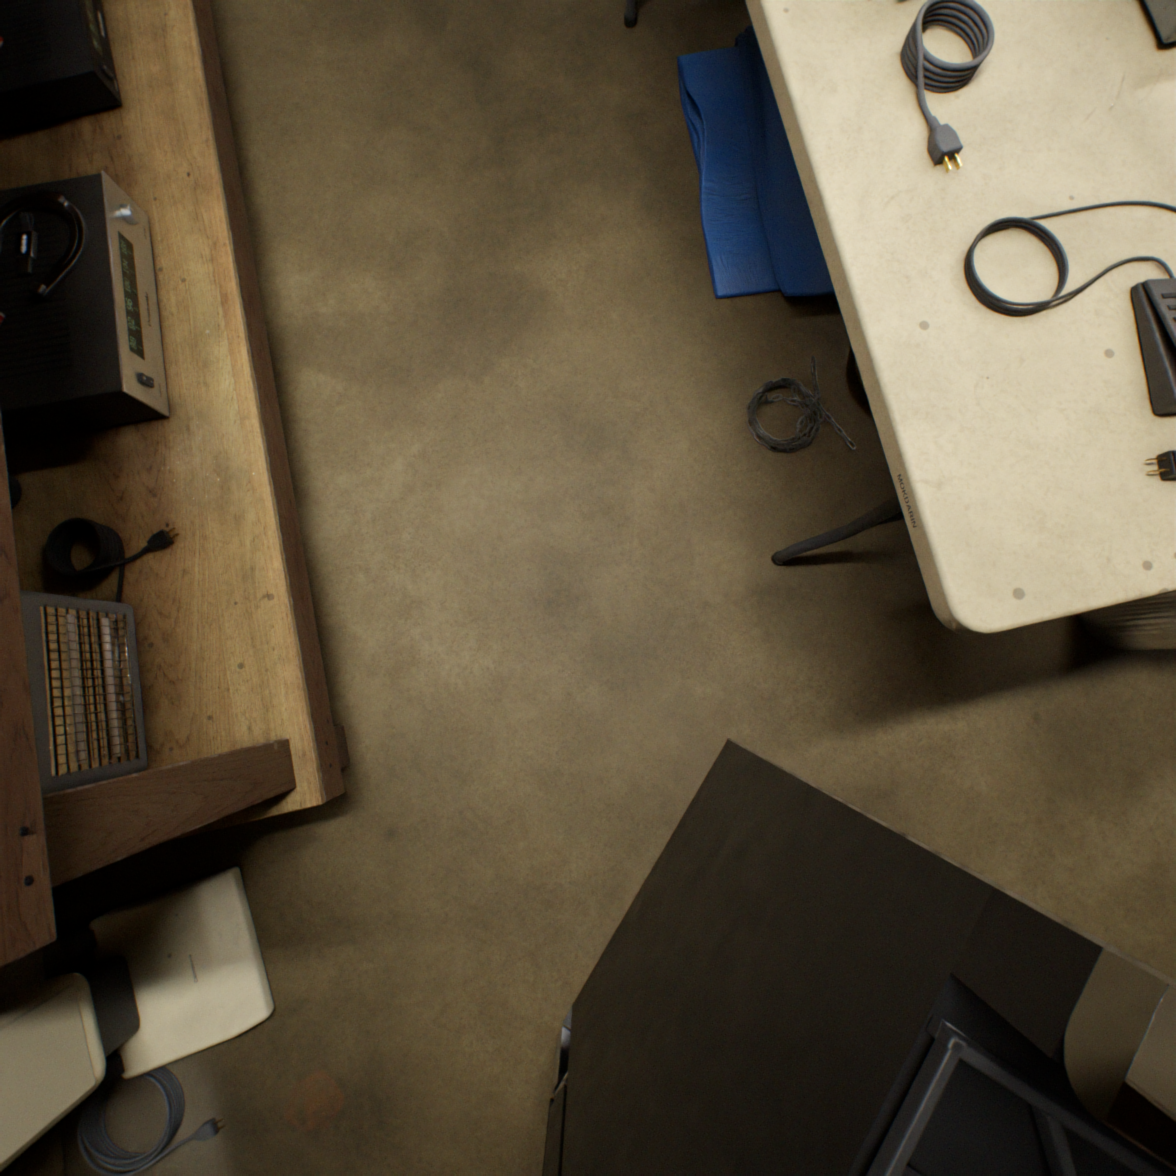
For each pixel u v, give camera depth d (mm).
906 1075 431
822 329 1486
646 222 1523
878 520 1052
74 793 650
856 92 736
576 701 1364
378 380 1465
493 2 1608
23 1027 950
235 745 1106
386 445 1443
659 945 1002
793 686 1370
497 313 1489
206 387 1198
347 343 1477
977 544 661
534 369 1470
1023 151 726
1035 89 737
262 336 1298
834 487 1433
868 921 555
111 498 1167
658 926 1058
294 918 1300
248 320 1248
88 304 1086
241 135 1552
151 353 1159
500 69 1581
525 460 1439
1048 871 1319
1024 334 694
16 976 1214
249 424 1188
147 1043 1190
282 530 1184
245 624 1135
